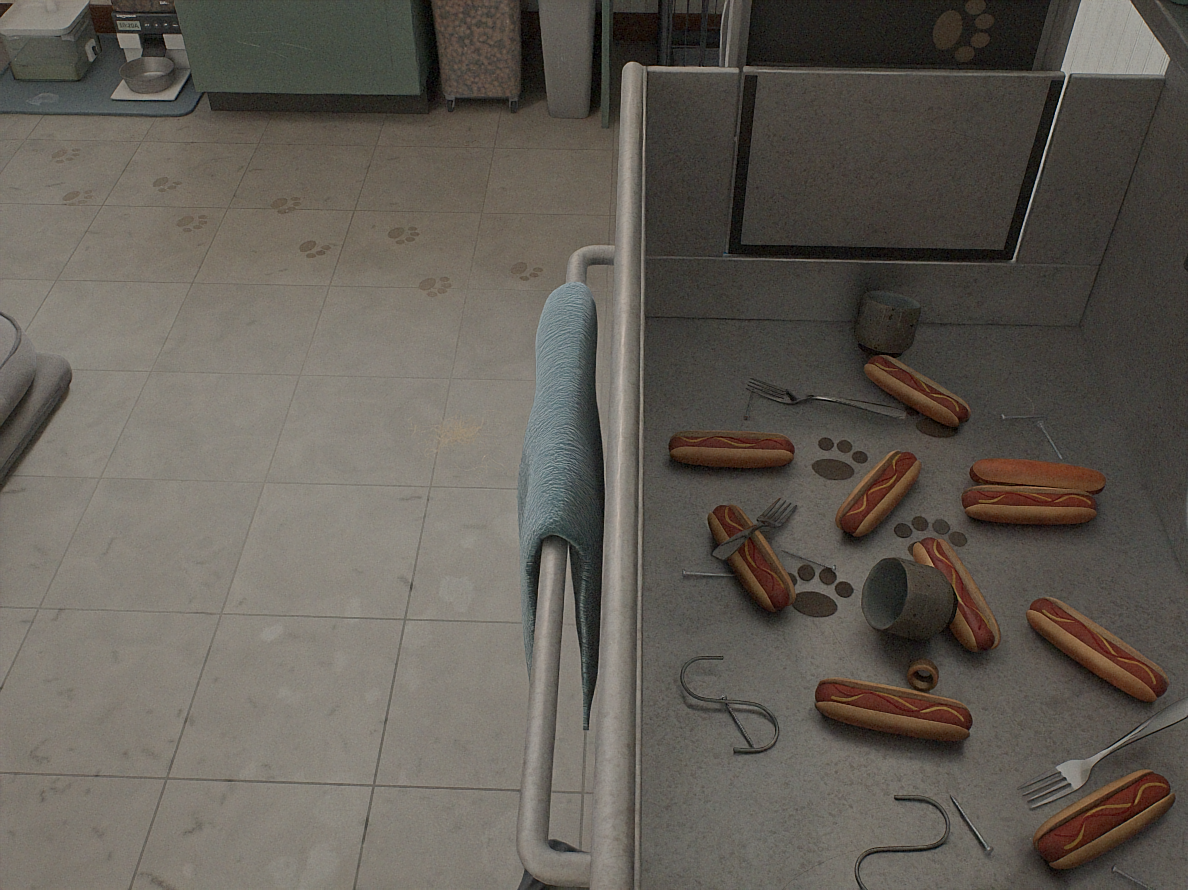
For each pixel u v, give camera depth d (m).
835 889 1.044
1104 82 1.380
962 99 1.406
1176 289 1.337
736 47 1.435
